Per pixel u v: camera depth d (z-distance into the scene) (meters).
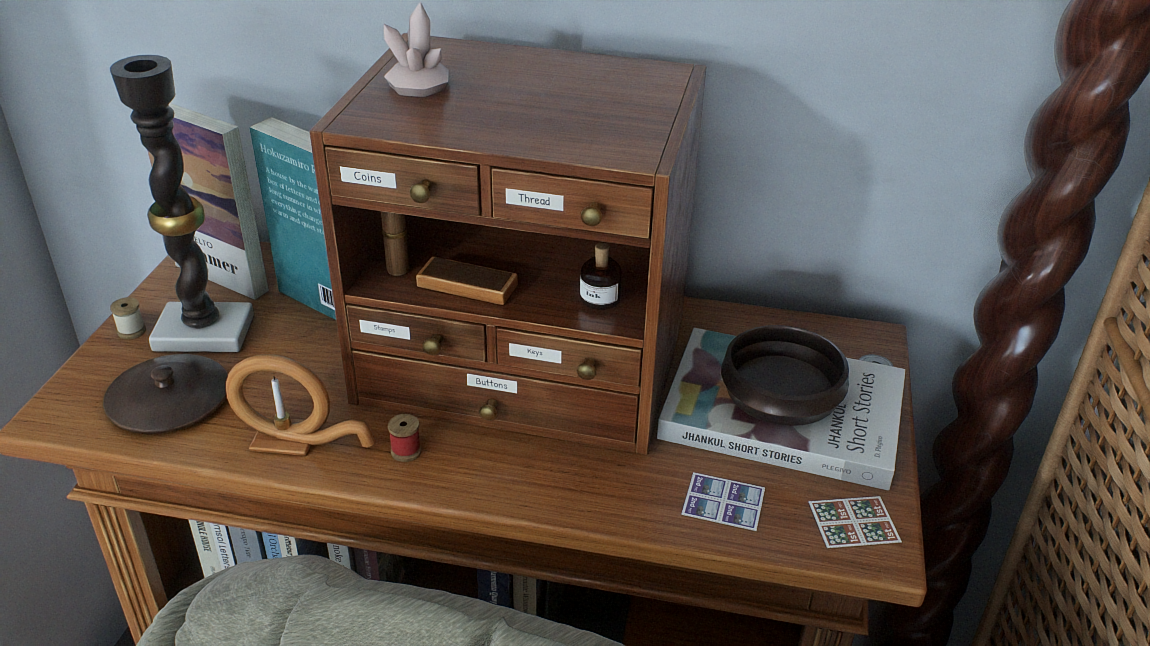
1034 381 0.983
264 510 0.924
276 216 0.997
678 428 0.884
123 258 1.226
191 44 1.046
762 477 0.864
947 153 0.958
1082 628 0.895
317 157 0.784
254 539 1.016
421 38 0.807
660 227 0.753
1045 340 0.933
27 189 1.192
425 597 0.739
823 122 0.964
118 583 1.032
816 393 0.906
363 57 1.017
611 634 1.069
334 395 0.935
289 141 0.933
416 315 0.850
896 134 0.957
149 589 1.028
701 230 1.054
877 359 0.987
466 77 0.851
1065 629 0.932
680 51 0.952
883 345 1.008
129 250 1.217
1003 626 1.084
